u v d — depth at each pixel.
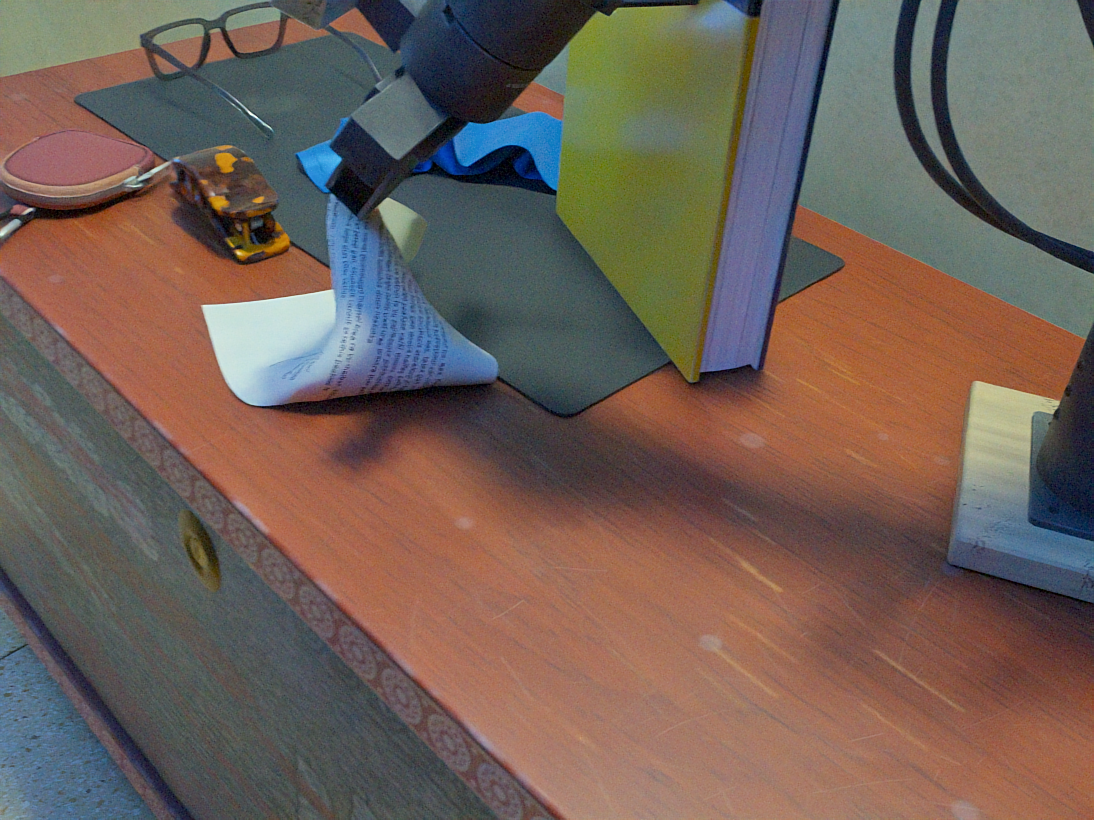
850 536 0.539
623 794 0.419
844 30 0.794
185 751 0.813
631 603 0.496
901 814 0.420
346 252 0.582
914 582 0.517
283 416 0.583
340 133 0.481
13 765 1.022
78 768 1.025
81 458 0.732
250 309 0.657
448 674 0.458
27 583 1.002
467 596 0.493
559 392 0.612
